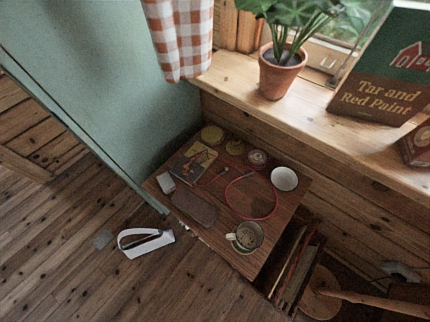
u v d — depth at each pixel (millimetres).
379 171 345
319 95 445
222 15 484
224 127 871
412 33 269
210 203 643
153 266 1086
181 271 1071
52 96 382
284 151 724
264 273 941
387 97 352
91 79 423
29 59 327
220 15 487
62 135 1272
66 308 996
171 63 357
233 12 461
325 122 403
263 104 433
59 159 1346
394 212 597
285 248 970
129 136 603
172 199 598
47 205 1280
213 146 760
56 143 1270
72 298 1017
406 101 346
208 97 787
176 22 309
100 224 1210
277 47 369
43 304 1007
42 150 1225
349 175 607
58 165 1364
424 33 265
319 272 1024
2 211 1265
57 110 406
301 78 477
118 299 1011
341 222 817
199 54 365
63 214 1247
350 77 346
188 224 609
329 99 410
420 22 257
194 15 306
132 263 1096
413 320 696
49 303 1008
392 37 280
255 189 665
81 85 413
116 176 1380
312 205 867
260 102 437
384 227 673
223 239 585
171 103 675
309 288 983
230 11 463
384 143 373
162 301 1003
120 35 420
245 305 988
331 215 827
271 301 647
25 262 1109
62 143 1301
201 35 337
